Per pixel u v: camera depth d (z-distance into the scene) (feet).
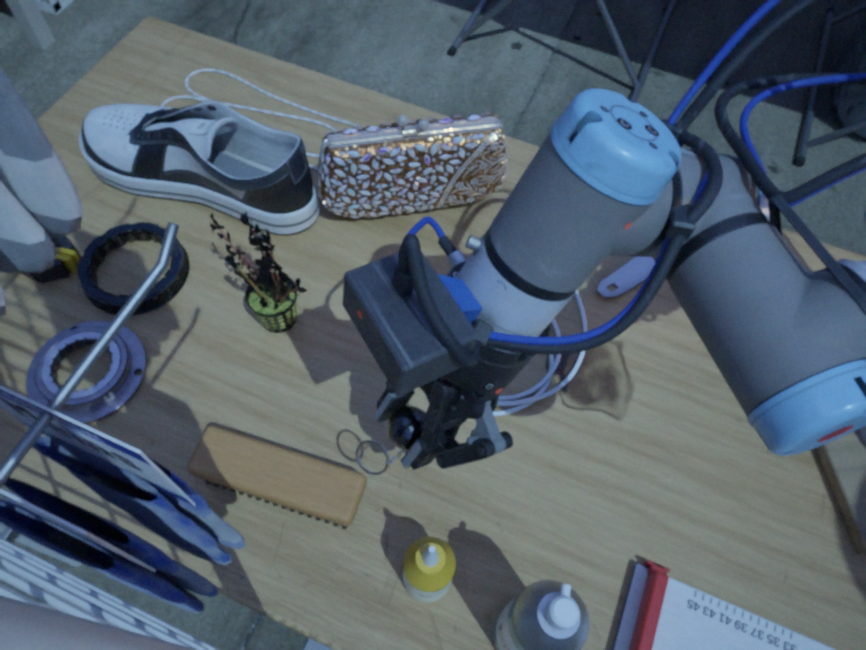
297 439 2.028
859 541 1.906
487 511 1.942
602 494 1.981
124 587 3.984
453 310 1.144
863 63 5.791
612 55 6.607
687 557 1.900
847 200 5.770
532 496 1.970
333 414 2.073
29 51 6.294
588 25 6.828
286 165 2.140
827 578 1.886
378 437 2.042
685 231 1.120
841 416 0.989
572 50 6.621
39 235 0.592
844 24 7.009
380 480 1.975
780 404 1.037
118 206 2.447
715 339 1.138
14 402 0.892
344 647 1.749
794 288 1.079
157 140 2.264
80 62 6.247
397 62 6.427
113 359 2.075
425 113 2.753
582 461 2.030
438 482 1.979
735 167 1.240
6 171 0.562
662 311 2.313
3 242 0.604
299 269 2.340
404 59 6.452
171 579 1.279
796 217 1.111
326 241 2.405
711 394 2.161
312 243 2.398
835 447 2.027
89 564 0.986
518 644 1.443
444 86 6.284
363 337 1.194
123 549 1.000
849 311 1.025
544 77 6.404
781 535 1.942
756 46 1.171
